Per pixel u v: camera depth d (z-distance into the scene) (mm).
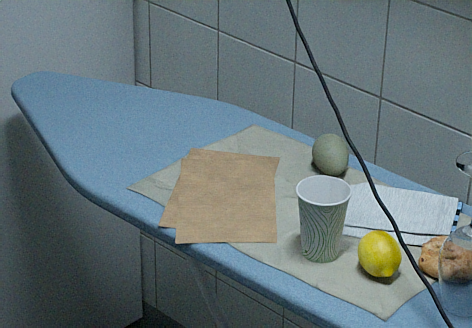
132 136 2017
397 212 1806
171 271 2754
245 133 2028
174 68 2465
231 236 1755
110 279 2753
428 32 1958
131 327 2898
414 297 1641
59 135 2016
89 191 1877
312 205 1644
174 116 2080
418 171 2089
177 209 1818
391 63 2040
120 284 2787
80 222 2602
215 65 2369
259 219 1796
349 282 1665
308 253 1702
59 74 2215
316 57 2162
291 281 1668
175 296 2782
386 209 1640
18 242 2483
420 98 2023
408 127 2067
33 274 2554
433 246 1701
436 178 2066
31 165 2427
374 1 2014
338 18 2088
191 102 2126
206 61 2384
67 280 2643
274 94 2279
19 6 2246
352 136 2172
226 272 1714
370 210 1810
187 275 2715
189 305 2754
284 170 1926
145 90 2164
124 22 2470
